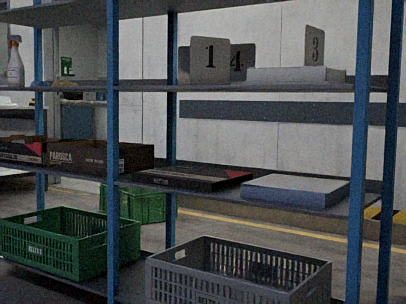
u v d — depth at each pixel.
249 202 1.543
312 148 3.495
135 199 3.534
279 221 3.683
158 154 4.267
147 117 4.310
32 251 2.219
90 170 2.028
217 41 1.731
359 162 1.334
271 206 1.499
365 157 1.343
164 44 4.143
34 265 2.219
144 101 4.318
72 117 9.246
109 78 1.862
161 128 4.227
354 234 1.356
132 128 4.423
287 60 3.558
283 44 3.568
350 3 3.268
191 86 1.641
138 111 4.367
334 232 3.440
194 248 2.073
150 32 4.222
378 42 3.181
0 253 2.370
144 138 4.348
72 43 9.848
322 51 1.604
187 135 4.132
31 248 2.222
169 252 1.925
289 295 1.485
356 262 1.358
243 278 2.059
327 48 3.380
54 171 2.119
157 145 4.266
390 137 1.645
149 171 1.921
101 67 10.413
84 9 2.102
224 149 3.927
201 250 2.121
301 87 1.415
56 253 2.128
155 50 4.204
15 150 2.321
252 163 3.787
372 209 3.279
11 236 2.309
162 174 1.848
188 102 4.097
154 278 1.801
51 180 5.199
